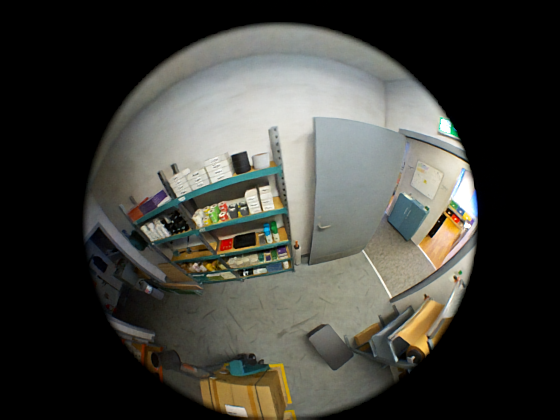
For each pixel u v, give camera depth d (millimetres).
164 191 835
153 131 452
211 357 820
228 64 311
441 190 778
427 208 1151
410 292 733
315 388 462
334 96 587
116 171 419
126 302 1039
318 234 1368
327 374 598
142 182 681
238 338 1117
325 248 1600
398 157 717
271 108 647
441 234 1370
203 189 744
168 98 329
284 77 469
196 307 1458
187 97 403
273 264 1636
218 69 321
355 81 446
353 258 1851
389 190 996
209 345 972
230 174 746
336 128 622
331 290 1530
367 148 706
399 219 1874
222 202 1024
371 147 695
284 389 499
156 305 1316
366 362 555
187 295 1625
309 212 1417
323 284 1633
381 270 1515
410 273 1230
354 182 930
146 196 791
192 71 243
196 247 1400
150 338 645
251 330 1219
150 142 498
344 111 681
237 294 1676
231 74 384
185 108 461
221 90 462
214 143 740
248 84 477
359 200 1074
